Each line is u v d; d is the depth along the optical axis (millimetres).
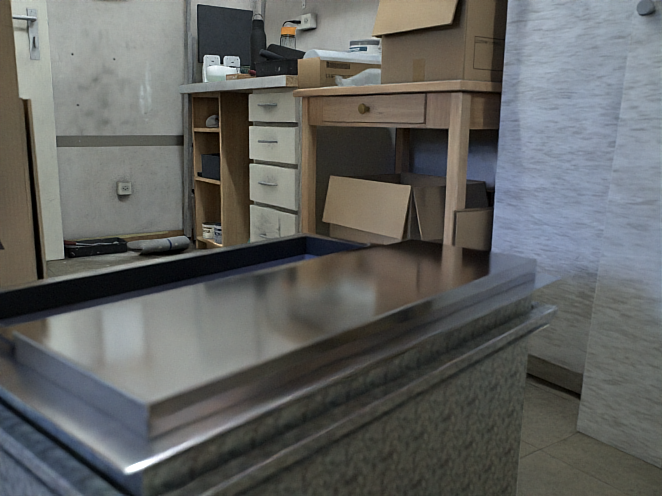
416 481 799
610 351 1280
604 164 1370
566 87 1425
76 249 2906
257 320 658
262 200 2514
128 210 3190
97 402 518
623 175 1242
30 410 608
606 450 1272
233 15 3106
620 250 1253
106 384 503
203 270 1083
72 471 515
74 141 2985
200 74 3284
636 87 1214
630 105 1225
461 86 1545
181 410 491
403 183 2293
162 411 478
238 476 513
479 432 920
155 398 473
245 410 524
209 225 3065
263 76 2360
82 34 2926
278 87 2310
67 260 2878
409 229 1832
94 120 3022
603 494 1121
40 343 583
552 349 1530
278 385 572
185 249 3154
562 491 1129
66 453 542
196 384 500
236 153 2871
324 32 2900
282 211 2671
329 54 2101
